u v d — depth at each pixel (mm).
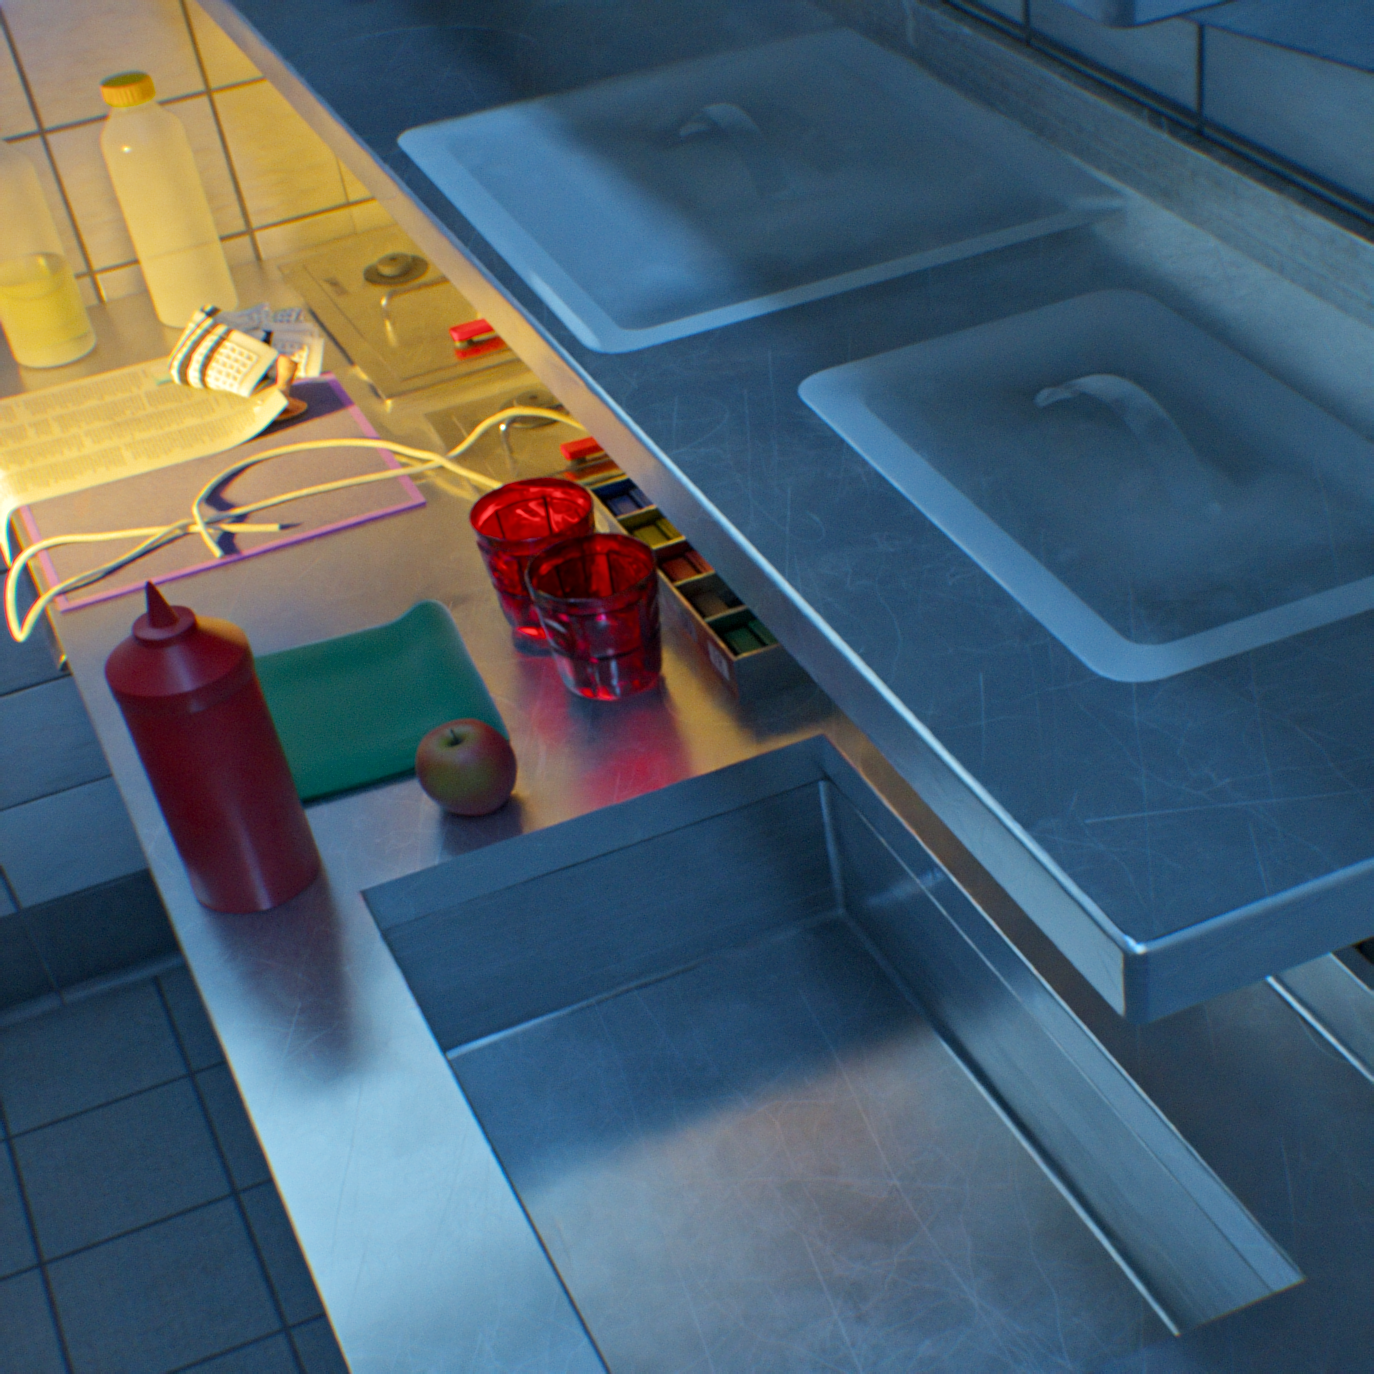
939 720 745
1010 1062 1321
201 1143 2384
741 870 1467
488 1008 1450
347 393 1883
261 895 1338
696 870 1451
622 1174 1356
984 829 718
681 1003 1470
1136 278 988
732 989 1475
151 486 1786
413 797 1420
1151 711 736
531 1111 1407
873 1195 1319
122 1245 2281
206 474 1791
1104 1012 1195
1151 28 1027
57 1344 2187
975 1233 1287
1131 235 1024
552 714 1475
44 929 2532
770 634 1468
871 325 982
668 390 956
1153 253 1006
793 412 927
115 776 1477
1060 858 682
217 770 1273
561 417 1718
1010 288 995
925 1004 1435
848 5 1278
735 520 863
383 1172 1163
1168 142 1017
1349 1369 998
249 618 1615
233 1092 2441
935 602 802
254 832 1309
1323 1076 1140
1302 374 903
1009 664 766
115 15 1988
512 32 1347
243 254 2162
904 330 974
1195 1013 1186
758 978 1481
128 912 2564
